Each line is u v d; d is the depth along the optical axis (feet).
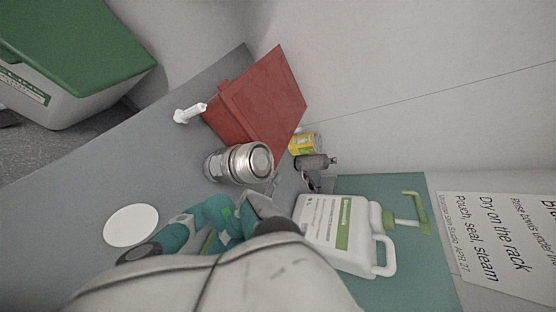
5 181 2.420
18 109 2.365
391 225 1.540
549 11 1.120
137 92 2.954
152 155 0.966
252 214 0.238
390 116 1.755
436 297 1.429
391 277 1.601
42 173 0.713
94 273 0.783
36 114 2.306
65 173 0.748
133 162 0.902
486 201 1.684
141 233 0.889
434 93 1.507
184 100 1.138
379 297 1.556
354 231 1.484
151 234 0.930
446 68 1.376
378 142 2.015
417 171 2.130
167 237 0.363
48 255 0.710
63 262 0.731
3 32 1.418
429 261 1.566
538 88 1.337
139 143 0.929
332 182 2.560
